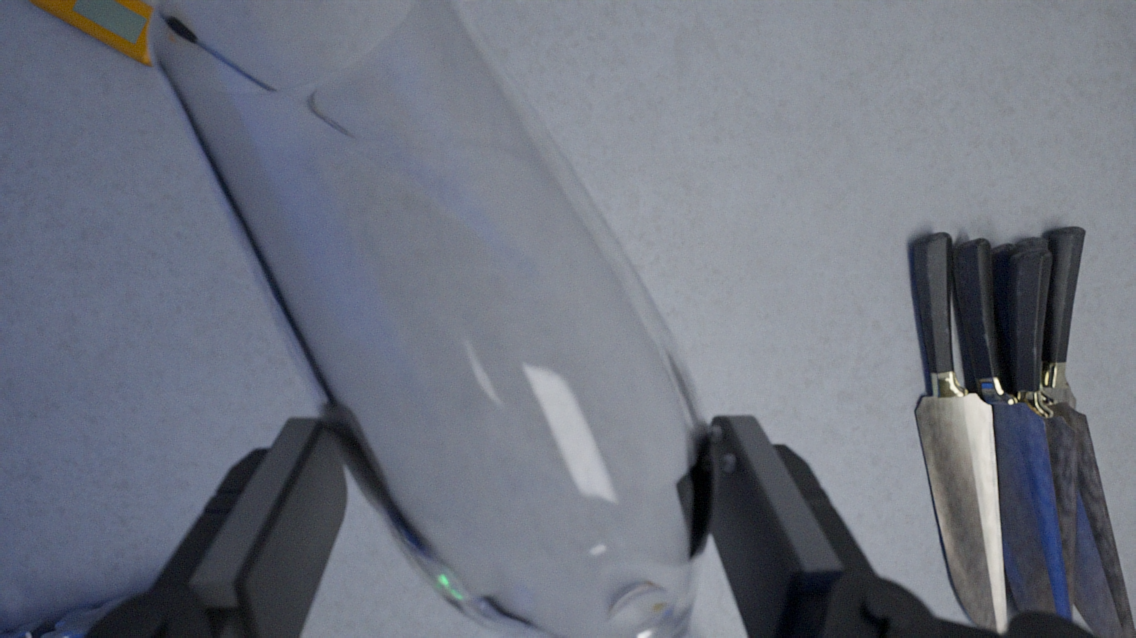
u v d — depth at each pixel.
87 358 0.378
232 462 0.396
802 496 0.095
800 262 0.430
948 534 0.463
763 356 0.434
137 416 0.386
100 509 0.389
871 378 0.447
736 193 0.419
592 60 0.398
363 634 0.419
